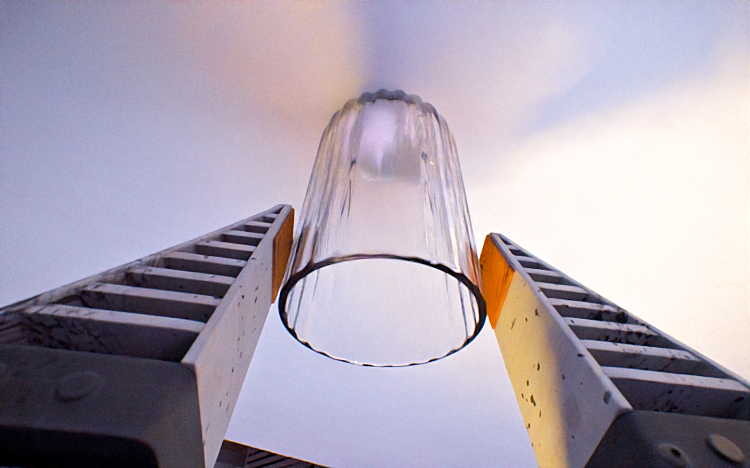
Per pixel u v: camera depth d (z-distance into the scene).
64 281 0.290
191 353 0.058
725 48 0.154
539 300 0.092
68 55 0.166
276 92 0.175
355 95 0.175
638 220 0.222
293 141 0.194
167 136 0.194
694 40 0.152
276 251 0.104
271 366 0.379
